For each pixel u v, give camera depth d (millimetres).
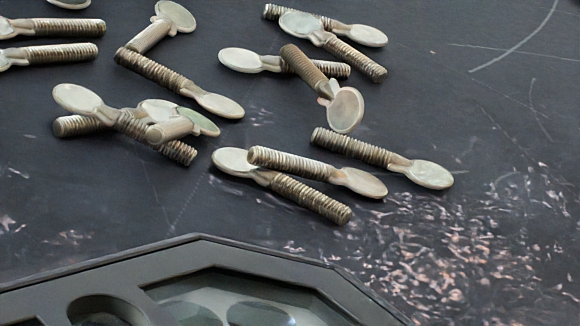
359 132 310
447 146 315
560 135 334
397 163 298
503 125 331
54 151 273
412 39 358
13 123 278
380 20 363
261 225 270
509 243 287
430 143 315
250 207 274
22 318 153
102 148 278
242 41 333
